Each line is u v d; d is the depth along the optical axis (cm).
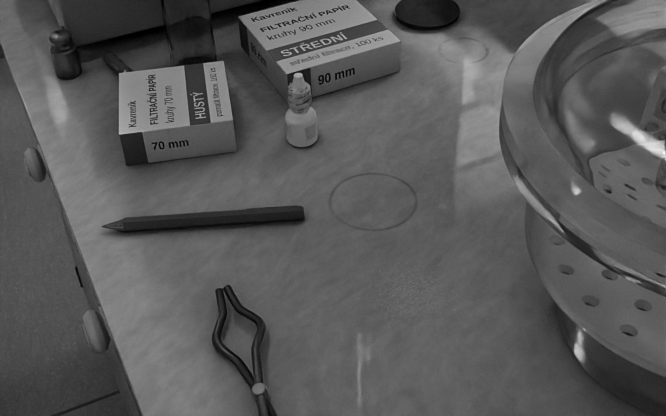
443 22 81.0
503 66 76.5
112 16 77.1
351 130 70.2
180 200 64.4
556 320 55.0
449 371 52.3
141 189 65.4
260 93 74.4
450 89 74.1
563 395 50.8
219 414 50.5
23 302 168.3
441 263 59.0
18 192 192.5
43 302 168.2
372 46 73.7
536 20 82.1
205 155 68.2
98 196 65.0
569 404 50.4
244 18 77.7
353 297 56.9
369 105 72.7
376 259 59.4
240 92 74.5
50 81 76.5
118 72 76.1
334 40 74.6
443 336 54.3
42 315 165.7
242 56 78.7
